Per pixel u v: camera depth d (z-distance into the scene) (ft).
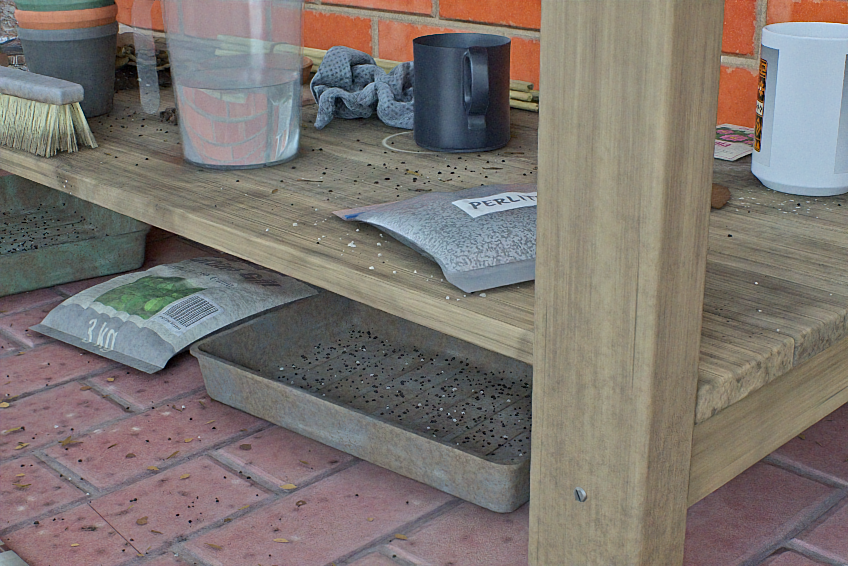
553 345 1.878
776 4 3.511
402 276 2.411
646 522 1.858
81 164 3.301
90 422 3.533
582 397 1.862
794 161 2.887
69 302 4.217
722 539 2.900
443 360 3.904
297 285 4.426
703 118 1.696
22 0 3.708
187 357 3.984
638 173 1.678
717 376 1.943
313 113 3.913
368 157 3.335
